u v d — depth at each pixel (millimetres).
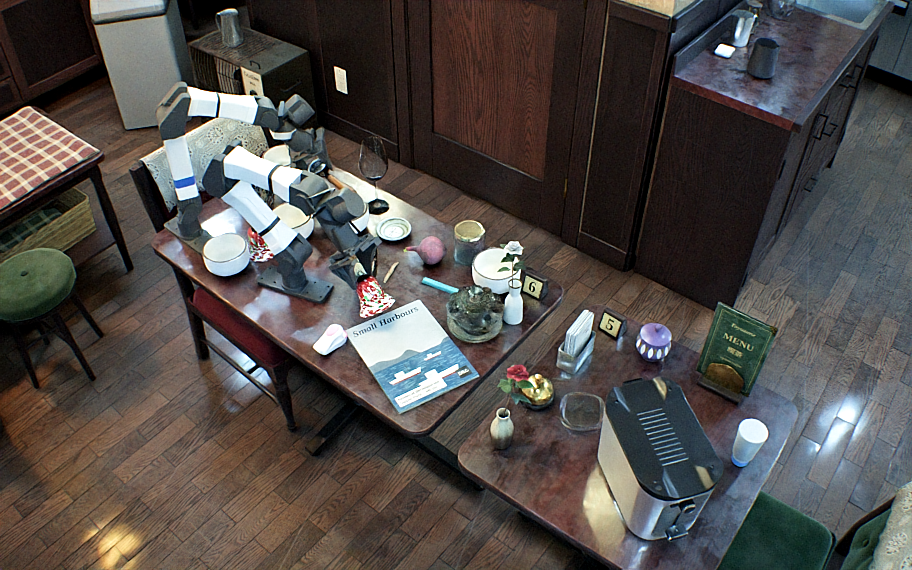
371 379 1754
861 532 1565
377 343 1824
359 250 1739
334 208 1692
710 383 1724
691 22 2353
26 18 3497
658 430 1428
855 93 3140
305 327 1870
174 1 3561
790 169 2519
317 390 2533
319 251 2073
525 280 1937
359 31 3138
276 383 2216
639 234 2825
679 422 1440
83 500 2207
